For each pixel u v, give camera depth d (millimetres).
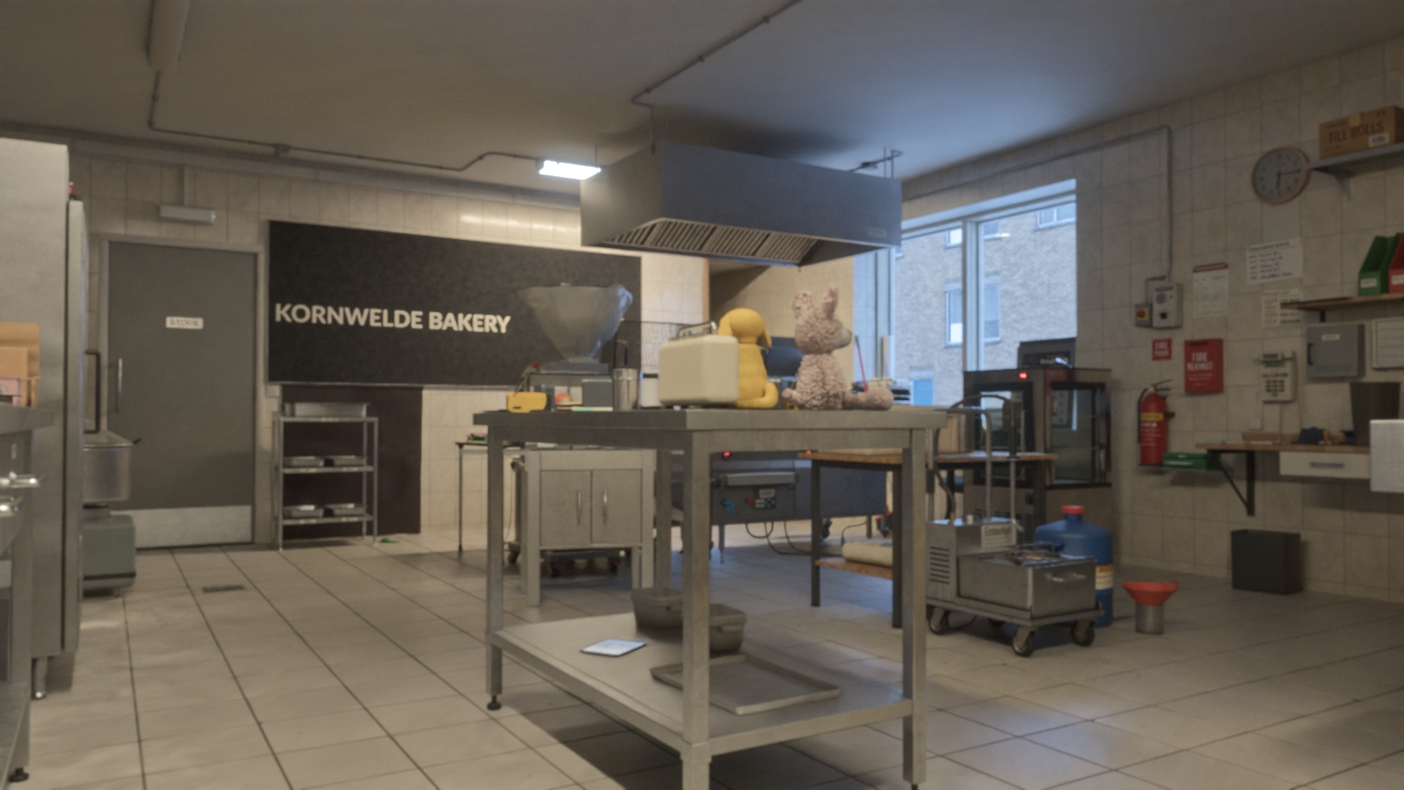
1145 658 3649
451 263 7690
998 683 3298
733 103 5842
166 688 3220
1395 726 2842
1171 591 4007
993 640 3942
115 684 3268
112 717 2907
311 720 2882
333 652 3722
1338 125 4837
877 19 4612
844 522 8366
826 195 6413
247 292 6960
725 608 2868
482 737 2730
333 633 4052
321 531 7179
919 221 7775
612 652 2683
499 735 2748
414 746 2654
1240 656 3681
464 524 7741
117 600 4775
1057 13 4541
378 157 7062
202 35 4818
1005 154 6907
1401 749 2643
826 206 6412
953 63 5180
